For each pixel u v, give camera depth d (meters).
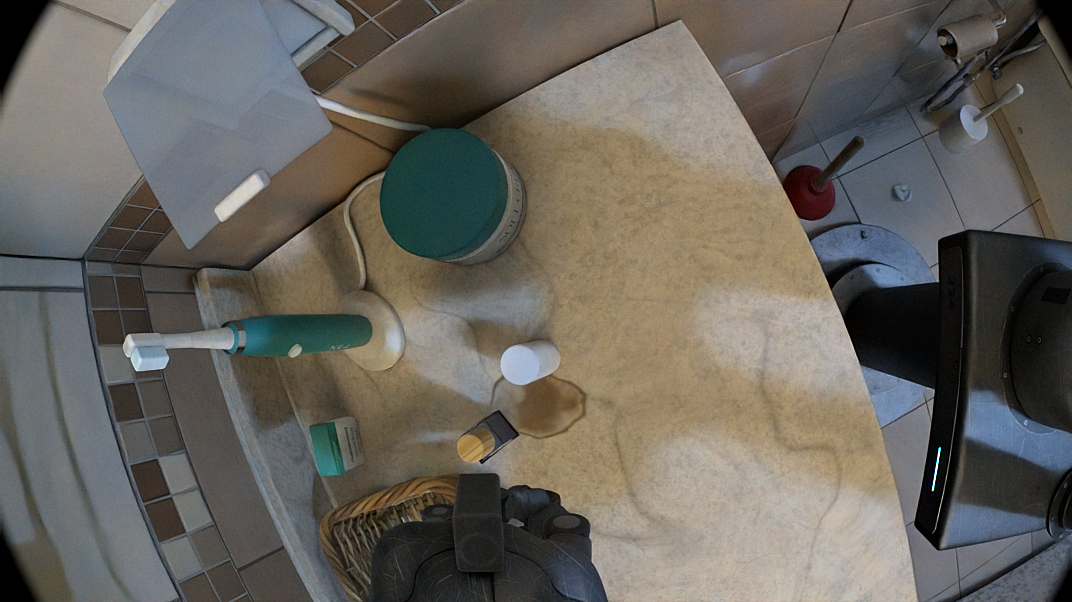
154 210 0.319
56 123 0.177
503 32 0.336
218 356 0.425
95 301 0.309
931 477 0.415
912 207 1.062
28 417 0.213
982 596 0.895
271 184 0.385
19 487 0.185
